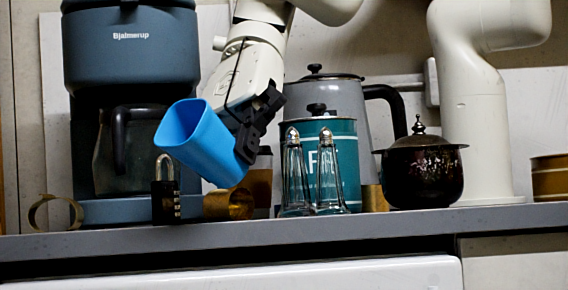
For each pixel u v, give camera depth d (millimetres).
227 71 1242
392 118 1666
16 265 1335
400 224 1185
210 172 1140
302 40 1804
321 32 1807
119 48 1374
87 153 1523
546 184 1605
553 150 1821
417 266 1158
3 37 1781
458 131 1448
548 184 1601
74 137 1524
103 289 1131
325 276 1150
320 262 1214
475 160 1436
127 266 1354
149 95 1530
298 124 1344
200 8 1795
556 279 1213
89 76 1378
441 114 1482
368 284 1152
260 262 1214
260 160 1491
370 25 1814
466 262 1207
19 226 1764
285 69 1798
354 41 1810
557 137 1823
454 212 1190
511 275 1210
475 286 1206
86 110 1528
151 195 1309
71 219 1391
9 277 1283
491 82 1447
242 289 1142
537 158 1625
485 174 1433
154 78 1386
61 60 1772
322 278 1149
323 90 1581
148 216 1360
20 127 1772
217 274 1145
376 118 1803
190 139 1095
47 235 1156
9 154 1768
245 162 1154
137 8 1382
